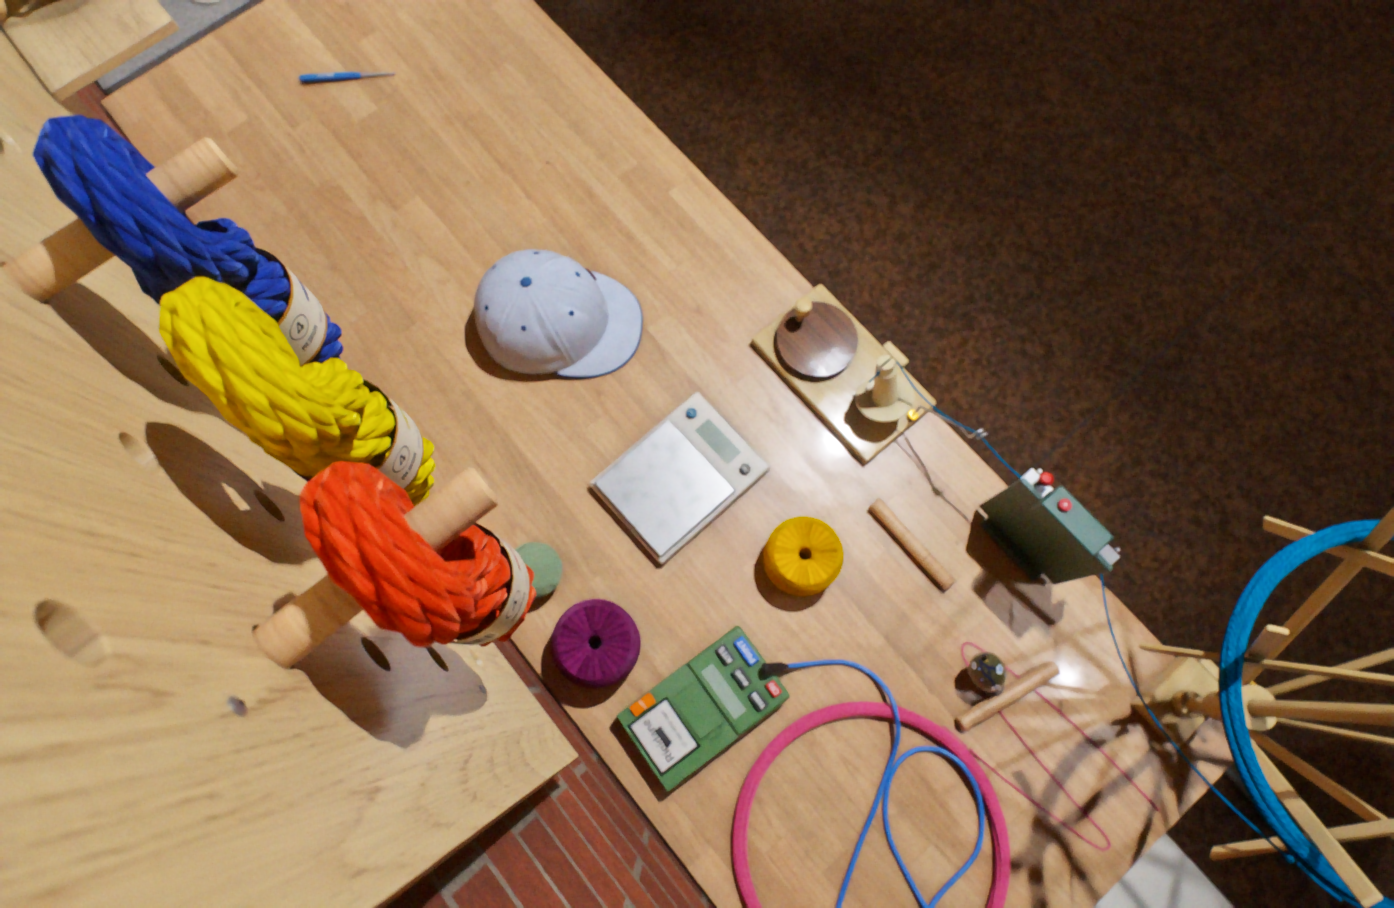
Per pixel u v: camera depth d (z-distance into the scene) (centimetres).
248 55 126.1
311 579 38.7
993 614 102.5
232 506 36.3
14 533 20.7
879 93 225.6
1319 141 220.6
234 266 37.0
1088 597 103.1
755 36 230.9
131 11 71.6
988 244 212.8
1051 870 94.6
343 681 33.1
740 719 95.9
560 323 103.0
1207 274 210.1
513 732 52.4
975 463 107.9
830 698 99.9
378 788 28.8
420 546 27.6
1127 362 203.7
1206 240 212.7
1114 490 194.9
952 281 210.0
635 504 103.9
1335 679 182.9
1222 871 172.4
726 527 105.7
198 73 125.2
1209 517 193.0
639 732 96.1
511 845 48.7
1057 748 98.2
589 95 123.8
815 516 106.1
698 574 104.1
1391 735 179.6
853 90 225.9
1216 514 193.2
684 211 118.3
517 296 102.2
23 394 26.5
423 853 28.2
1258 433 198.5
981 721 99.1
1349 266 210.5
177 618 24.9
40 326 31.8
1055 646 101.5
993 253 212.1
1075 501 87.5
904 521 105.8
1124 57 228.3
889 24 231.8
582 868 58.4
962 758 96.6
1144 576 189.3
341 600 29.2
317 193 119.4
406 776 31.8
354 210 118.6
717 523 105.9
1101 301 208.2
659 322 113.6
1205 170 218.4
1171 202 215.8
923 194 216.9
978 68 227.6
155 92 124.3
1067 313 207.4
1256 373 202.7
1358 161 218.9
